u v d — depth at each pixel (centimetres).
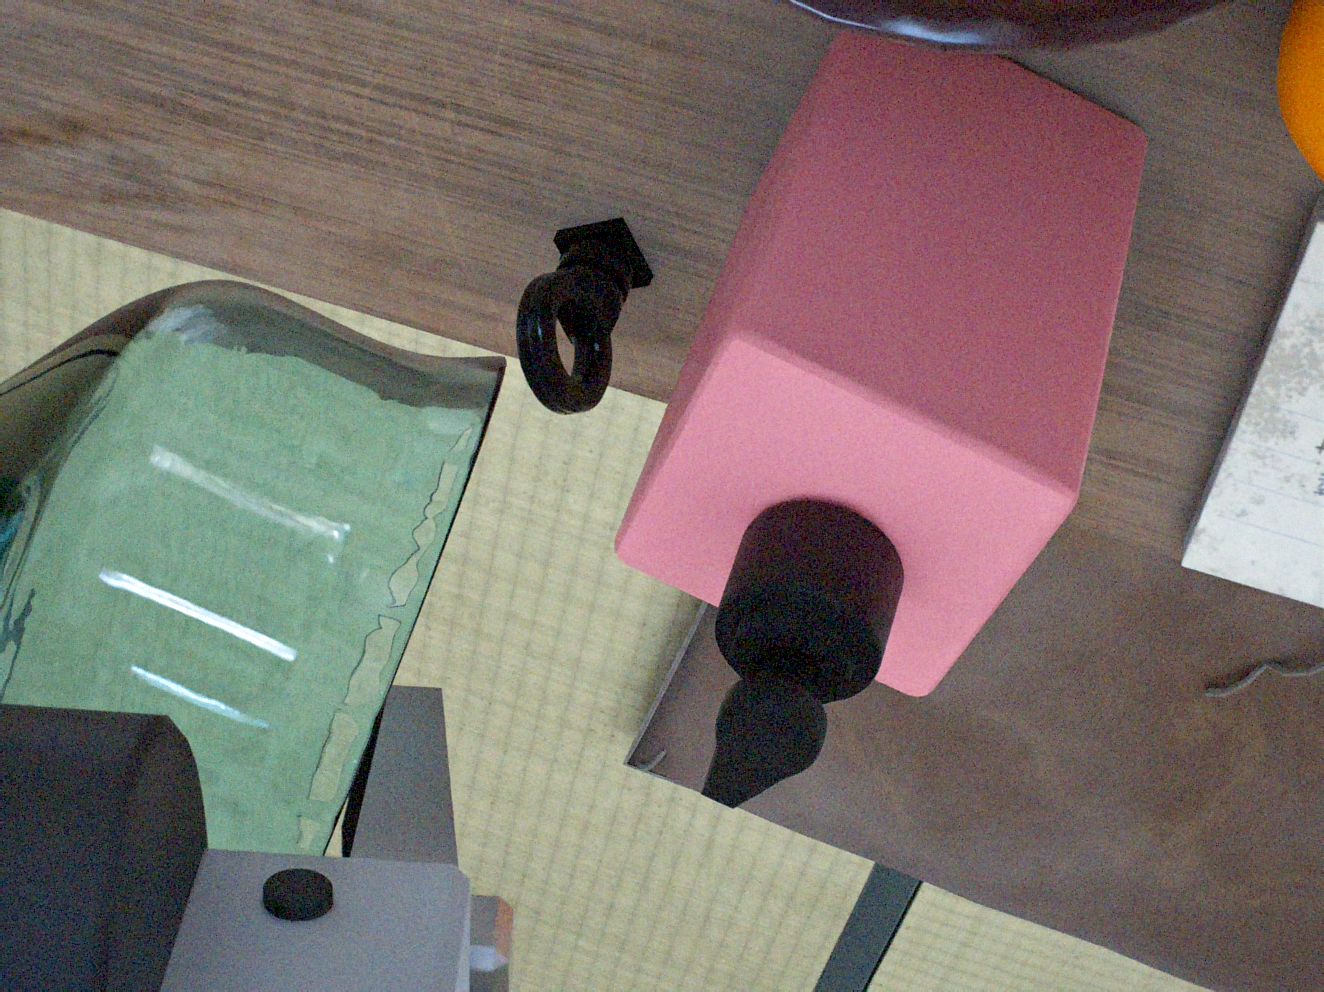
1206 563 62.2
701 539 49.2
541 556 123.7
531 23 57.3
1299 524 60.2
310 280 65.8
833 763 120.0
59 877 16.4
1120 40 46.3
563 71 58.1
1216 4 45.0
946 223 49.4
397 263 64.4
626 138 59.1
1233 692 108.6
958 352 47.2
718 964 147.1
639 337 63.9
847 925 140.2
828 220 48.2
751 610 46.0
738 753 45.2
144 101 62.7
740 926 143.3
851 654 45.8
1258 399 57.6
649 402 113.4
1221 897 118.1
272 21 59.4
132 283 117.6
